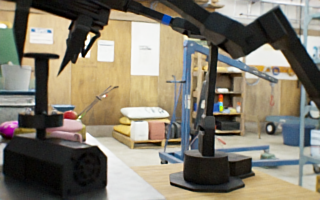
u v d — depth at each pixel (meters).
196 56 7.001
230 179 1.021
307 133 5.827
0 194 0.430
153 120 6.134
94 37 0.916
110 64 6.460
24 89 3.175
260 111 7.607
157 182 1.006
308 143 5.870
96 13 0.547
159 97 6.808
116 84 6.511
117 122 6.544
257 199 0.877
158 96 6.801
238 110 6.949
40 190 0.449
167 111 6.875
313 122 6.683
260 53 7.564
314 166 4.080
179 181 0.989
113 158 0.644
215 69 0.995
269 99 7.675
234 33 0.487
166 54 6.825
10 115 2.039
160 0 0.544
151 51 6.728
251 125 7.523
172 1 0.518
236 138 6.612
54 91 6.143
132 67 6.613
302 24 7.803
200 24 0.529
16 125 0.806
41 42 6.037
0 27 4.368
